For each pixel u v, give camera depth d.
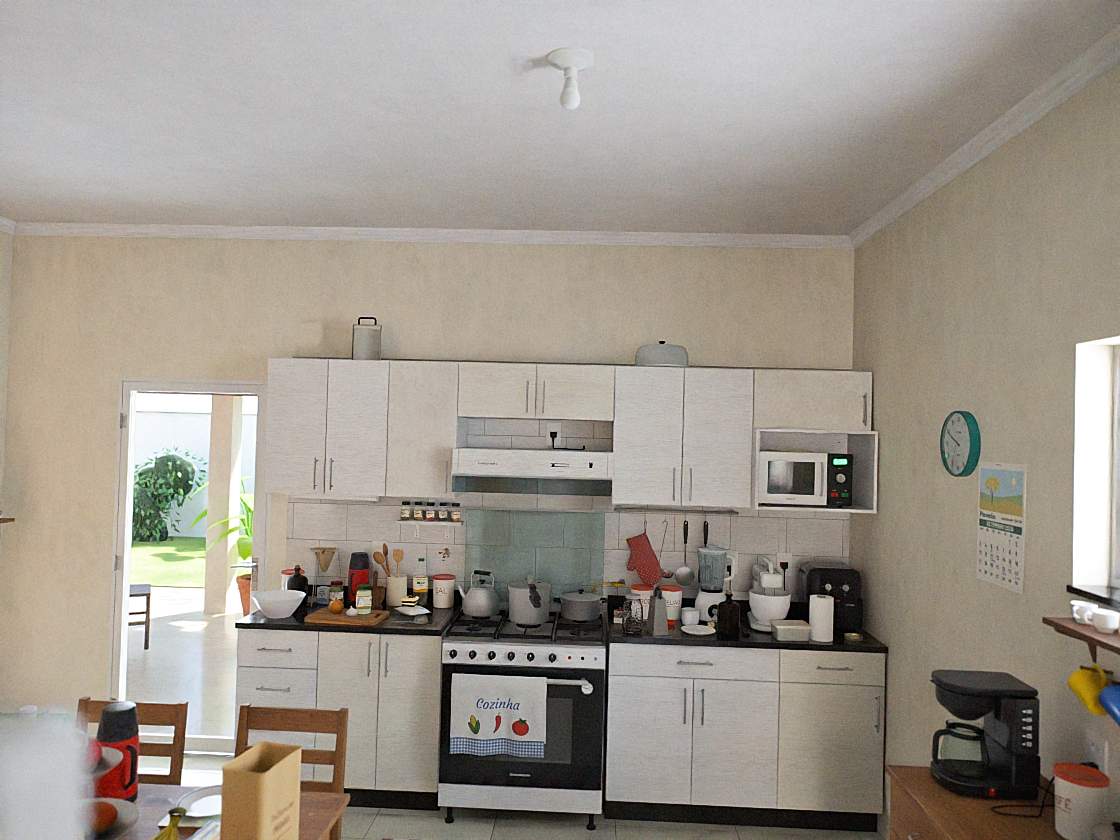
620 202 3.690
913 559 3.351
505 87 2.491
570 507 4.250
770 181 3.331
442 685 3.592
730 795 3.620
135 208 4.023
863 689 3.604
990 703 2.200
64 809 0.240
